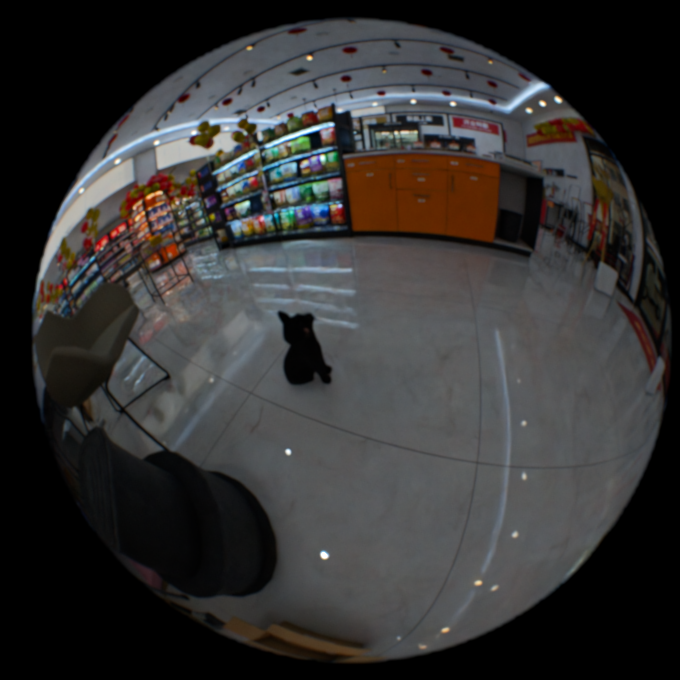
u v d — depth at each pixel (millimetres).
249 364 841
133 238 4091
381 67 1600
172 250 3789
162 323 1314
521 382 604
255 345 932
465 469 446
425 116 2151
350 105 3886
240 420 638
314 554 327
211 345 980
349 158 1491
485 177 1176
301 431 598
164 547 103
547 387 558
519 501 328
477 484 406
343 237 2146
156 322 1361
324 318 1022
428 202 1551
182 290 1816
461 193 1373
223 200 2232
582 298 936
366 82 2451
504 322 851
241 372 810
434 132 2349
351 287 1230
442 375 691
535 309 897
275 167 1917
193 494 265
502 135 1770
